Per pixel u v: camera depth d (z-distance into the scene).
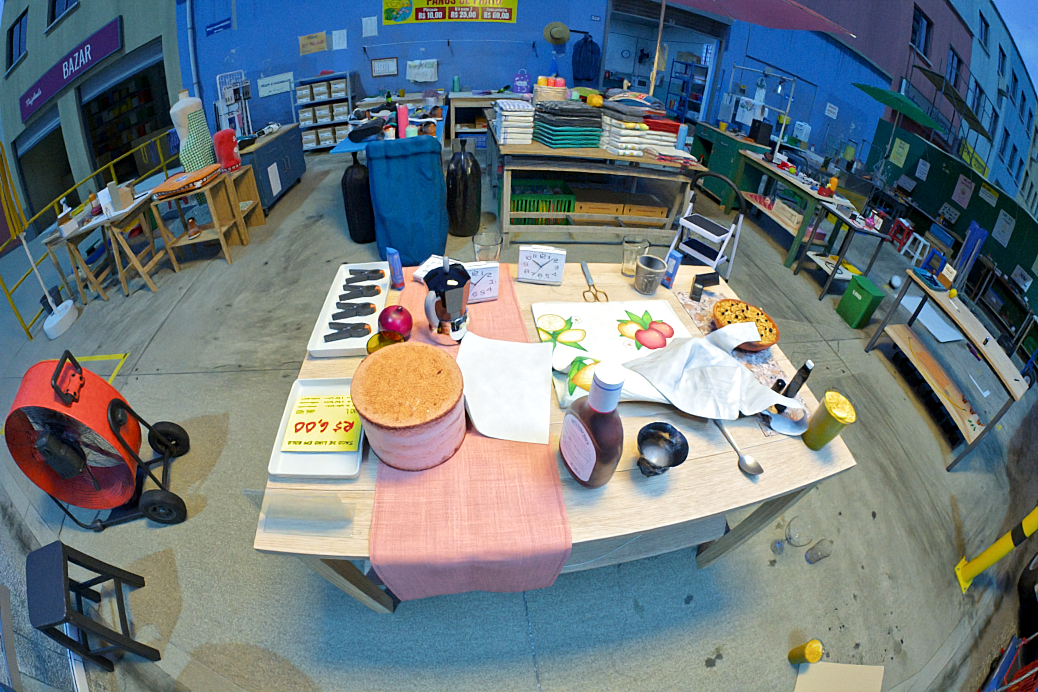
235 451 1.361
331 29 3.873
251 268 2.438
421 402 0.557
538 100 2.399
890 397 1.765
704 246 2.516
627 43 8.030
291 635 0.880
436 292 0.734
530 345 0.847
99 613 0.648
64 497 0.763
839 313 2.419
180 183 1.963
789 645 0.862
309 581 1.033
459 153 2.472
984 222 3.082
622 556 0.985
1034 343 2.046
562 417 0.712
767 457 0.647
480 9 4.048
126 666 0.549
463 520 0.550
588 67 4.746
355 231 2.611
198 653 0.728
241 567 1.013
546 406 0.725
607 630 0.990
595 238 2.917
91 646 0.516
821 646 0.749
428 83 4.736
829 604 0.942
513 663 0.910
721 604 1.025
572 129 2.251
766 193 3.549
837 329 2.273
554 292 1.013
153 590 0.831
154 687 0.549
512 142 2.336
